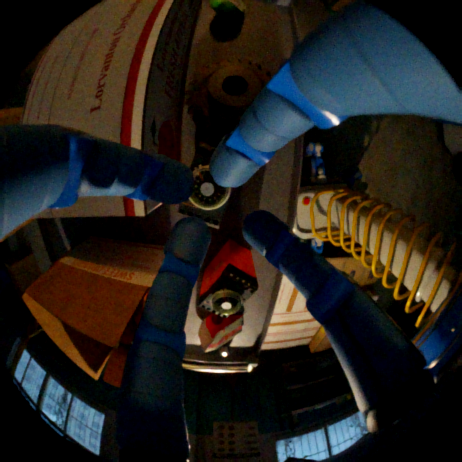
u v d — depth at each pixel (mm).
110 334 109
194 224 79
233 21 123
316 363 1955
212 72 158
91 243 248
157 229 273
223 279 199
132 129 104
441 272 167
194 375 1862
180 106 184
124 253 243
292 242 73
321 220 864
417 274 280
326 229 886
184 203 162
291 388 1510
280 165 238
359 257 613
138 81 86
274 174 243
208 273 268
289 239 73
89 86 76
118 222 265
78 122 91
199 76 160
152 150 133
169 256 70
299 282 62
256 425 1230
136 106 96
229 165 65
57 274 149
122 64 74
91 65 63
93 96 83
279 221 84
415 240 312
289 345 1390
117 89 86
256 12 108
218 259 265
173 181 64
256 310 354
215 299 199
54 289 123
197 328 379
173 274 65
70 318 102
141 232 274
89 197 123
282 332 1275
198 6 85
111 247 251
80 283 155
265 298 340
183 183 69
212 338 304
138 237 277
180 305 59
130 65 76
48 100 62
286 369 1965
